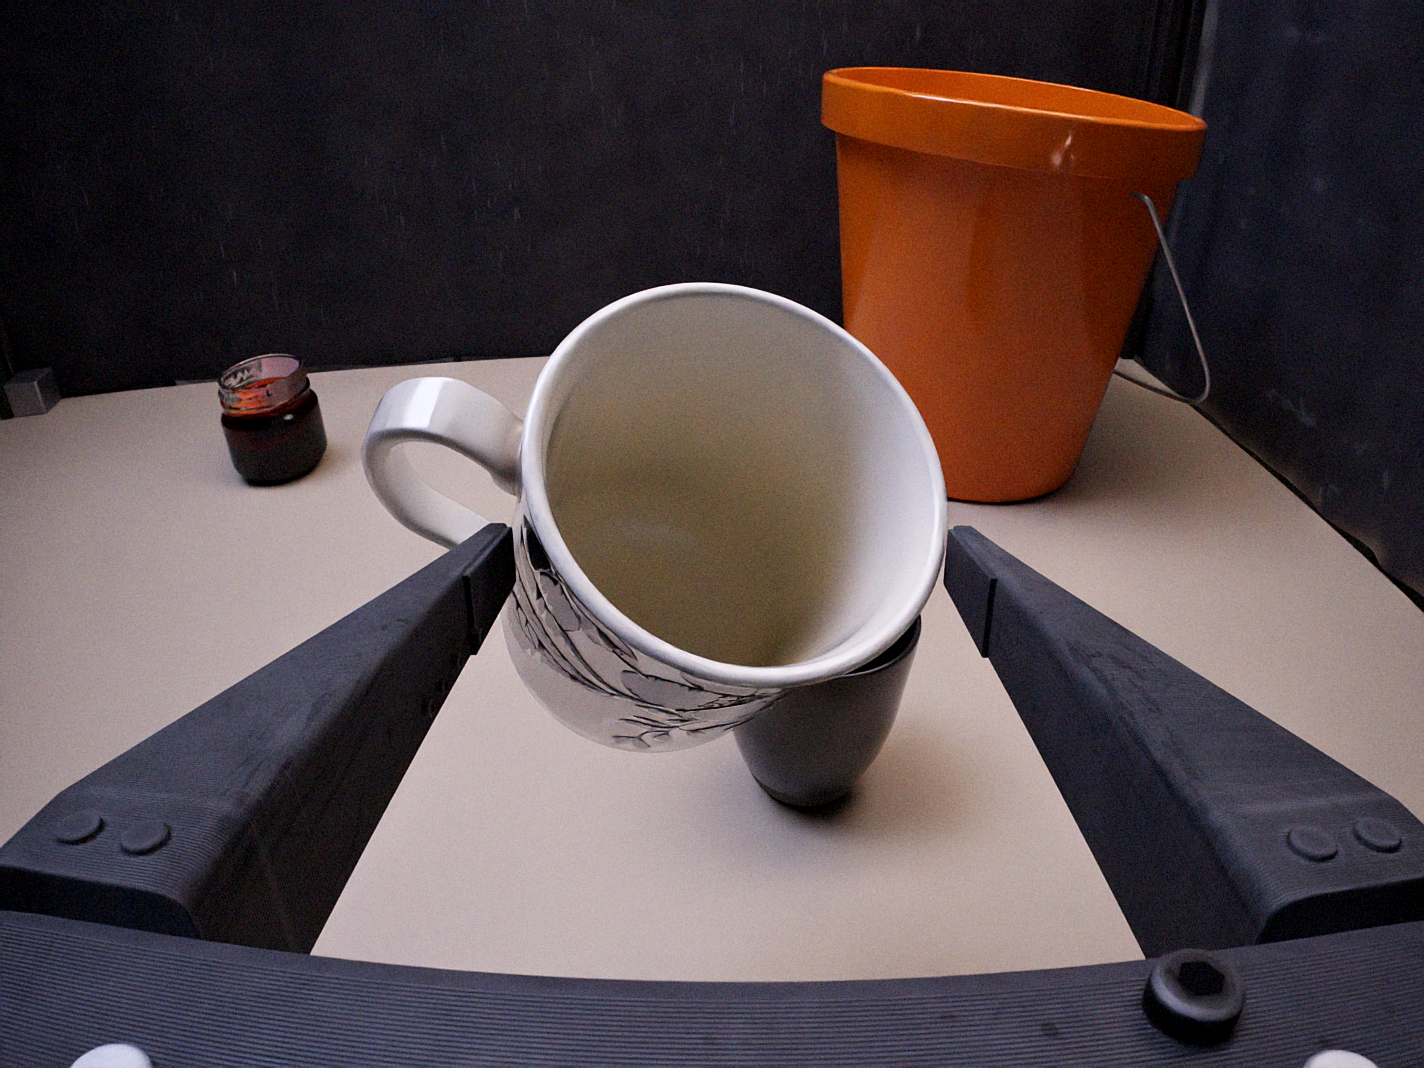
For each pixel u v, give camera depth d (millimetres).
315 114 671
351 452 662
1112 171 450
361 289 763
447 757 412
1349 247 573
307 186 708
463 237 756
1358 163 549
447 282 779
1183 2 668
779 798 389
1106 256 499
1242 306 708
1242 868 64
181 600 502
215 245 714
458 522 202
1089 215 477
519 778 404
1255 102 643
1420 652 486
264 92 656
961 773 413
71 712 416
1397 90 499
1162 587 542
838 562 205
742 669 143
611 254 790
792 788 373
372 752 98
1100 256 498
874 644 152
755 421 208
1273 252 654
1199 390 780
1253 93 642
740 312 176
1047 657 112
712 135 741
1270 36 609
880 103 479
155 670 449
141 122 640
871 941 337
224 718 85
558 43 674
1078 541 584
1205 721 86
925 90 644
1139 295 553
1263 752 79
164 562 534
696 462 231
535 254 771
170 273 721
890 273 547
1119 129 437
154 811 68
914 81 638
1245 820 68
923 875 364
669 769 413
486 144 709
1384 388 552
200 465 643
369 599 511
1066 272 501
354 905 339
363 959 319
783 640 230
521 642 192
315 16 624
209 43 619
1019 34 716
